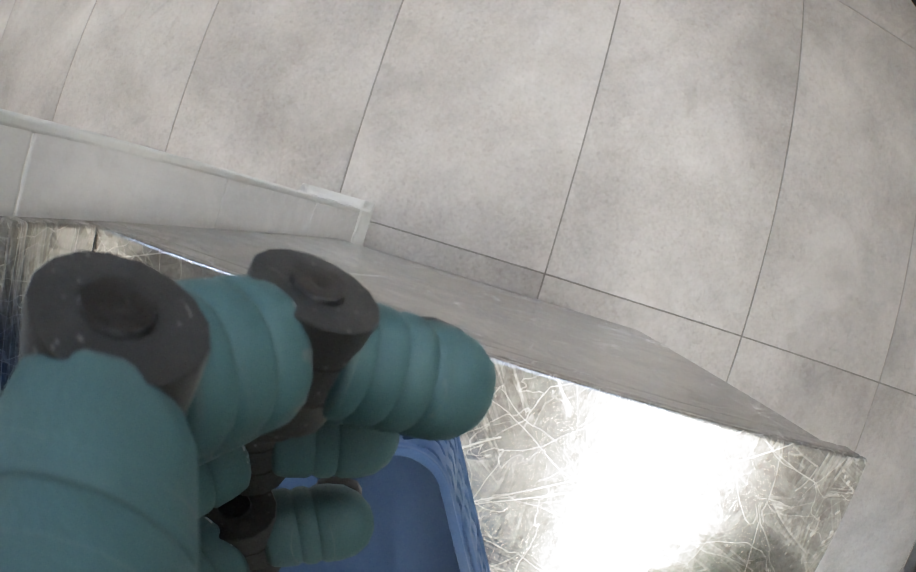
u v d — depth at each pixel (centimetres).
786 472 33.7
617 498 34.7
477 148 120.5
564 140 119.1
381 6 120.6
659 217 118.3
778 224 116.1
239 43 123.4
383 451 8.8
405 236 122.5
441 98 120.6
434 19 119.8
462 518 26.9
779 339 117.3
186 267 36.1
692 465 34.2
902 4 108.9
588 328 76.0
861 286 114.8
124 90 126.3
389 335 5.3
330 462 8.5
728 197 116.8
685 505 34.4
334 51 121.8
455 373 5.6
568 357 44.2
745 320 117.8
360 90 121.8
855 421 116.2
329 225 103.2
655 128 117.4
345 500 9.3
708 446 34.1
